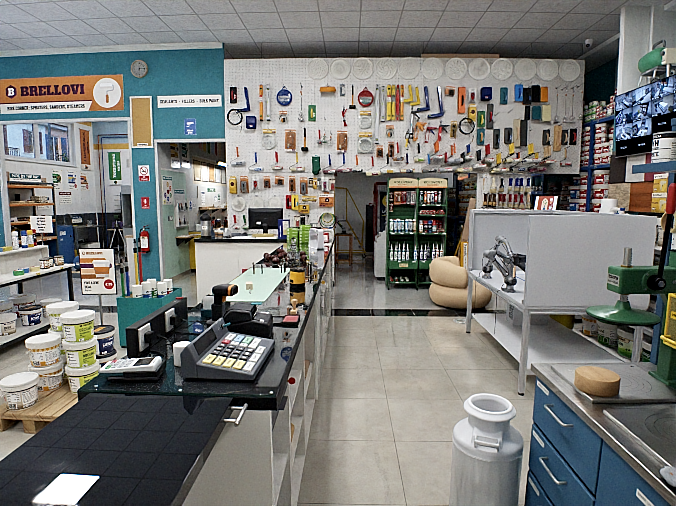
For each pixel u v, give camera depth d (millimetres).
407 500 2200
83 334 3040
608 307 1638
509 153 7105
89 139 11578
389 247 7693
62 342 3035
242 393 1246
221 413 1119
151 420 1077
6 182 7651
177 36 6834
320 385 3599
